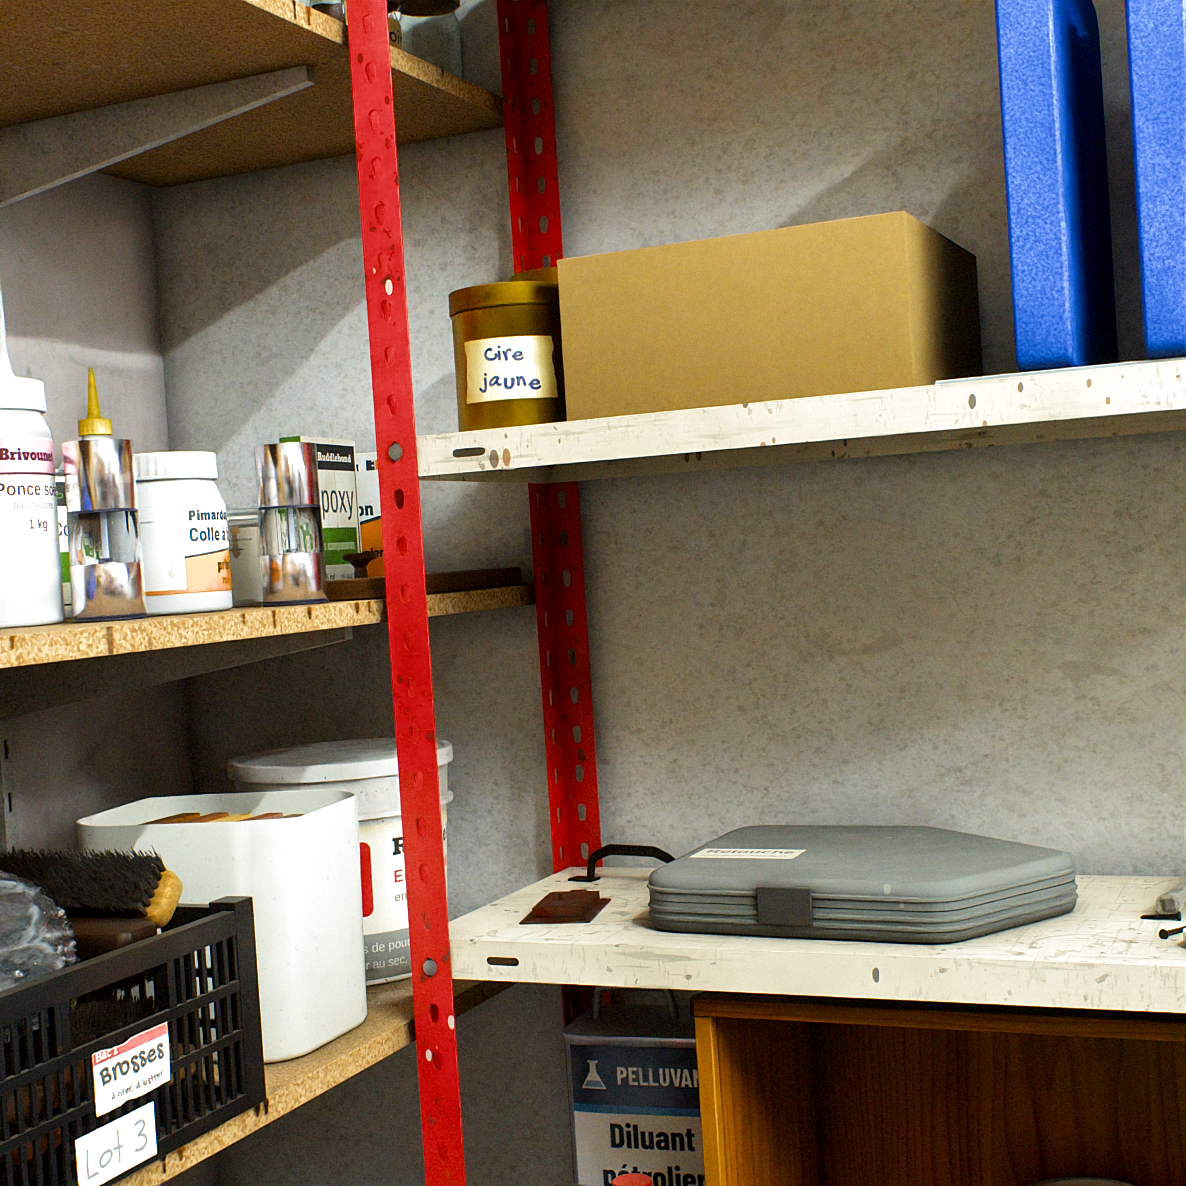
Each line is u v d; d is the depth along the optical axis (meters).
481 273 1.726
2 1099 0.997
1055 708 1.516
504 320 1.398
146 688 1.836
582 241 1.680
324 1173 1.851
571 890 1.522
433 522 1.761
